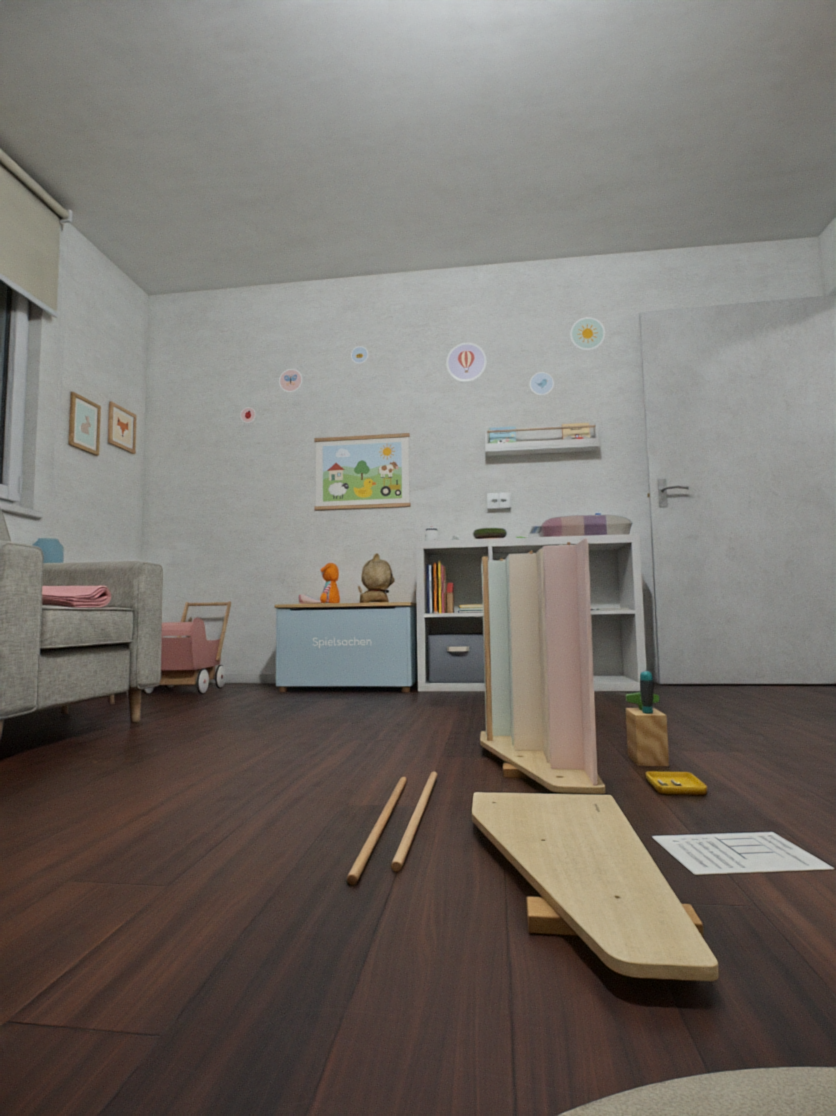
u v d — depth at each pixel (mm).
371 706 2524
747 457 3097
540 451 3343
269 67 2230
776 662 2991
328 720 2200
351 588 3469
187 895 822
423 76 2280
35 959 669
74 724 2188
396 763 1545
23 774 1482
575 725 1326
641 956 596
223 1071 499
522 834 935
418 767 1500
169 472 3680
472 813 1041
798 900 777
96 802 1248
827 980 607
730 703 2436
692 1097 451
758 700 2502
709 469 3123
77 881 870
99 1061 512
